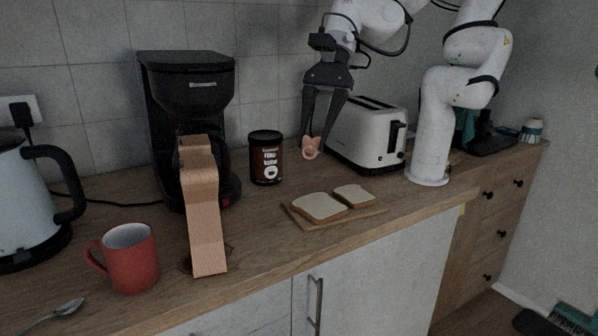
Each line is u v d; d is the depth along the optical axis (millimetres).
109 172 994
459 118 1307
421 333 1236
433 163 947
